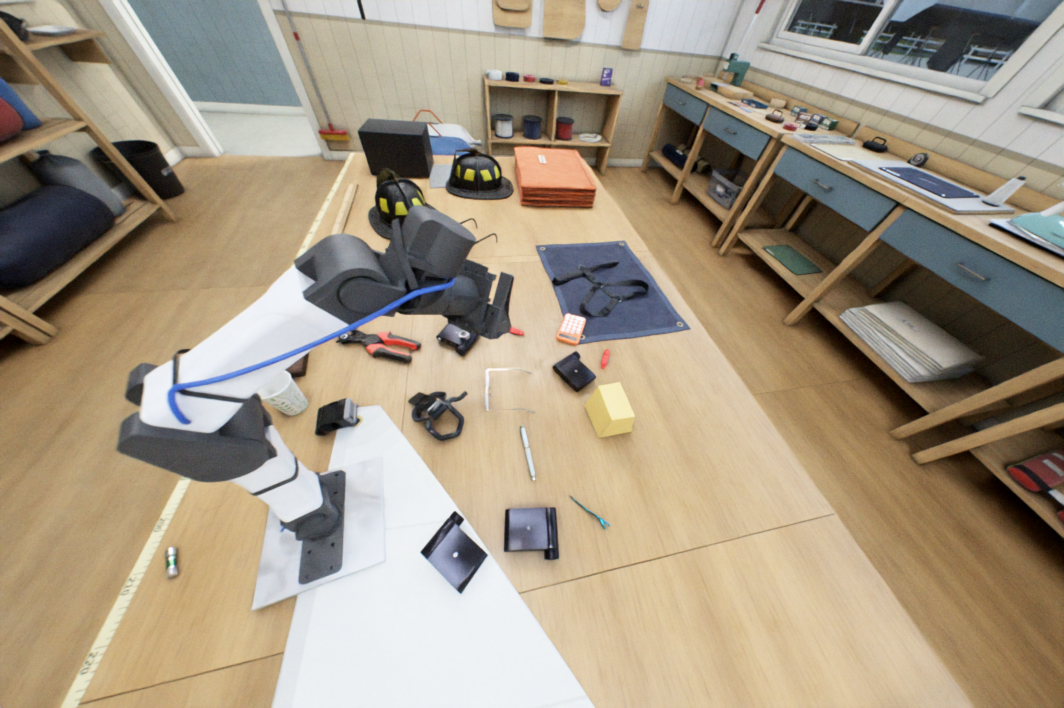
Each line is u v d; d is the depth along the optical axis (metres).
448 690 0.499
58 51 2.063
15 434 1.247
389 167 1.630
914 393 1.535
